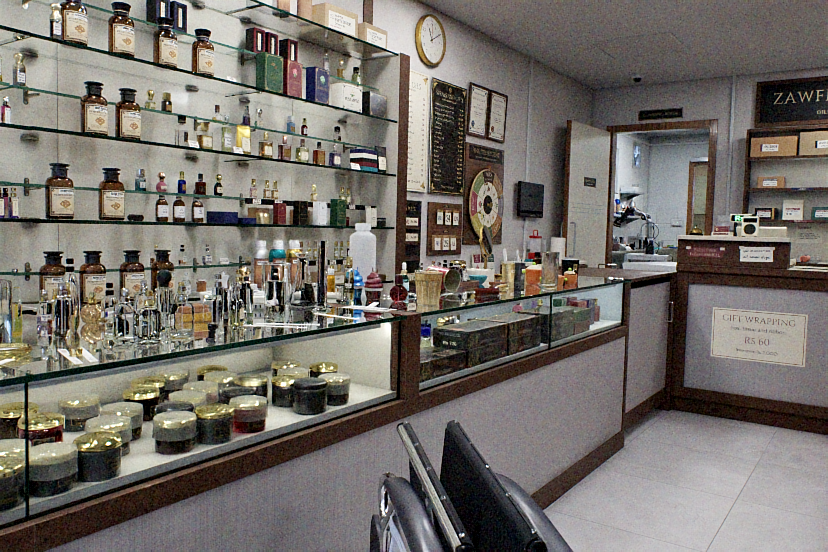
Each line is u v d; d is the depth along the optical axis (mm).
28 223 2453
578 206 6358
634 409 3770
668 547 2437
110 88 2704
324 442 1621
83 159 2630
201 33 2796
